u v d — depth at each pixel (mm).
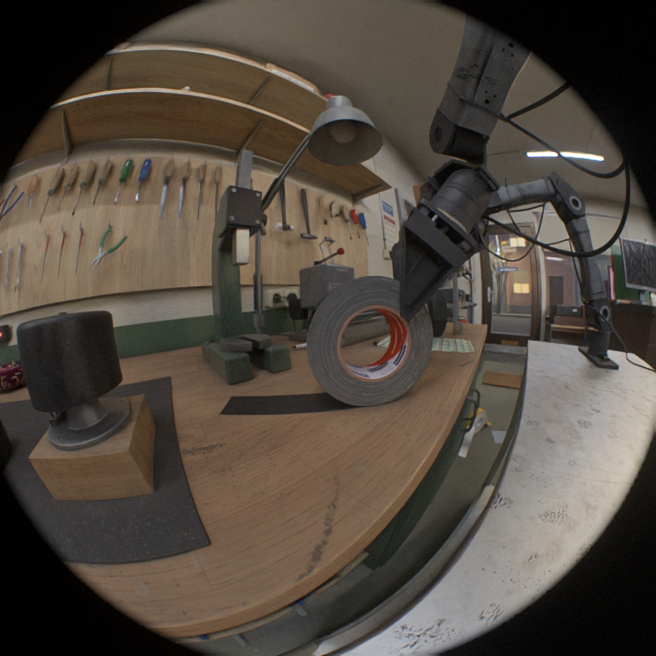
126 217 375
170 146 412
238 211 302
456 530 358
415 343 208
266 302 756
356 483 108
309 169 794
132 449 76
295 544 64
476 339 482
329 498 97
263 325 651
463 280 2915
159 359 427
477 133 121
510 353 2400
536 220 1679
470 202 155
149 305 488
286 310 821
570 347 288
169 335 526
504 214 2095
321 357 200
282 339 664
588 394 105
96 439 63
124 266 403
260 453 141
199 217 543
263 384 290
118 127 200
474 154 145
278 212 746
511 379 1597
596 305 161
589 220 851
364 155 344
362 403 212
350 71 638
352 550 66
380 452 137
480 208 159
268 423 187
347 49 421
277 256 767
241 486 104
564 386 154
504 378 1665
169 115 279
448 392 218
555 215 1369
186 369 356
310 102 578
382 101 932
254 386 282
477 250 329
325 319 196
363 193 1024
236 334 417
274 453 142
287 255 797
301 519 81
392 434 158
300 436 166
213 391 260
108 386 83
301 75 681
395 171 1501
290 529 74
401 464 120
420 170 1942
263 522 77
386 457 130
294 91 495
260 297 630
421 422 169
